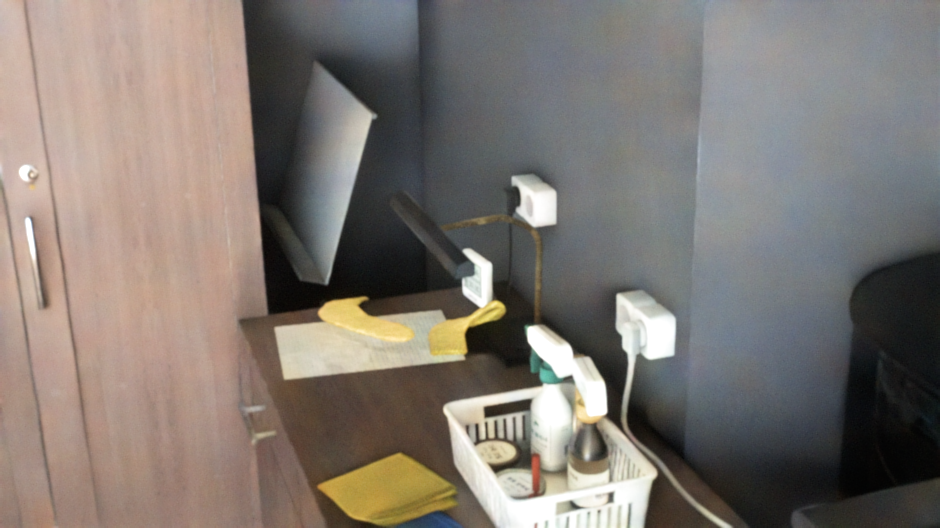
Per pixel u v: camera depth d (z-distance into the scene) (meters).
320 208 2.536
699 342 1.788
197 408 2.462
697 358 1.796
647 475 1.615
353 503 1.721
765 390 1.854
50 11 2.135
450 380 2.070
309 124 2.711
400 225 2.988
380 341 2.212
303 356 2.162
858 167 1.773
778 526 1.951
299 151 2.749
